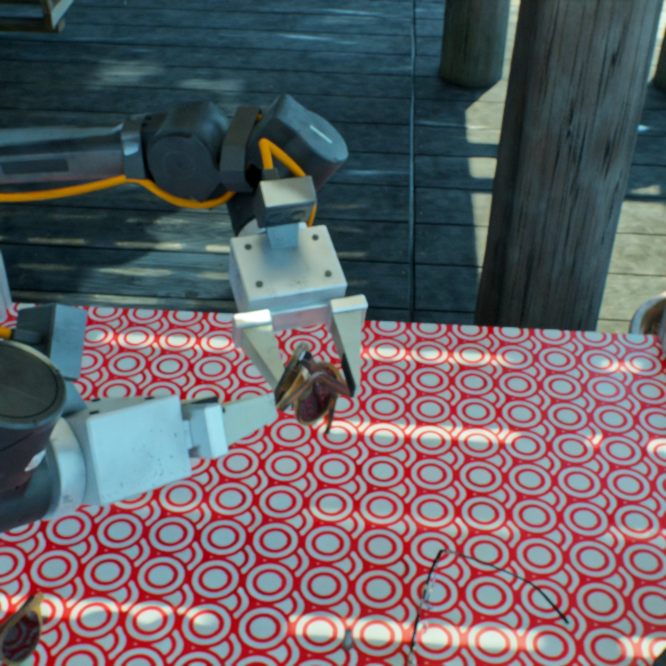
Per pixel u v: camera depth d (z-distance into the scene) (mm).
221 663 979
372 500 1152
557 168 1826
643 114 3997
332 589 1051
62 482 558
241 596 1043
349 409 1275
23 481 521
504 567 1078
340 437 1234
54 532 1107
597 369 1346
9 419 481
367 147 3733
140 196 3423
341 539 1106
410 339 1392
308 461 1201
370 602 1039
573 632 1013
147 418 589
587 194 1860
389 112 3974
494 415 1270
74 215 3319
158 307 2917
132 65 4311
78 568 1068
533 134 1812
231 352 1364
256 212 802
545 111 1775
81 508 1136
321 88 4147
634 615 1030
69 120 3880
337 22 4747
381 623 1018
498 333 1406
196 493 1157
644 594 1051
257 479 1176
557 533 1116
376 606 1035
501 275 2053
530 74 1775
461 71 4164
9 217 3304
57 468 558
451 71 4193
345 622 1019
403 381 1321
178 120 834
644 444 1232
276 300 799
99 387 1302
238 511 1136
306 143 815
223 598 1040
